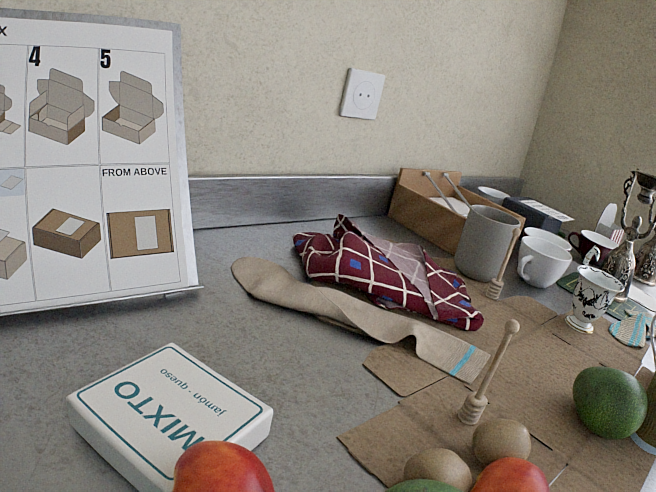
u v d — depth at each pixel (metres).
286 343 0.459
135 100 0.470
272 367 0.419
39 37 0.397
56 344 0.366
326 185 0.783
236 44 0.608
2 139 0.376
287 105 0.707
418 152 0.953
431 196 0.955
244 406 0.321
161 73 0.490
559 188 1.199
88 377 0.343
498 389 0.450
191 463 0.232
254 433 0.311
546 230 0.941
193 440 0.279
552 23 1.086
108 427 0.267
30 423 0.278
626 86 1.009
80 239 0.427
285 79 0.683
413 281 0.586
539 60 1.113
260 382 0.396
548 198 1.228
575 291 0.615
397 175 0.898
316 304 0.513
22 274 0.386
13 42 0.379
